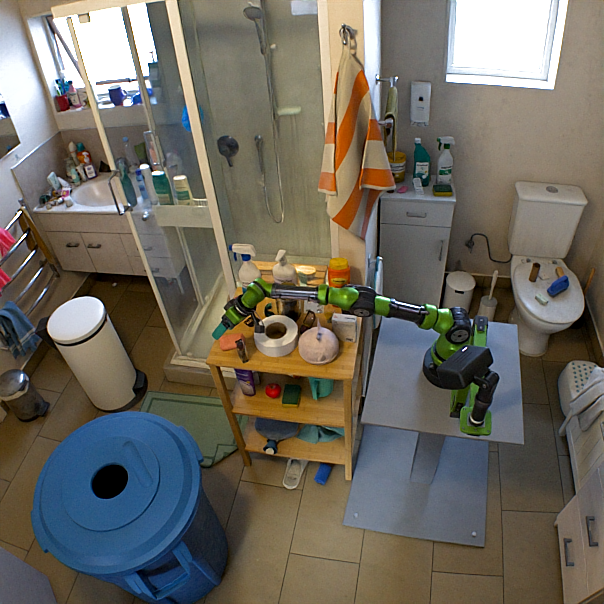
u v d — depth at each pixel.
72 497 1.345
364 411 1.474
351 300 1.347
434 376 1.498
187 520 1.321
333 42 1.271
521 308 2.323
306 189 2.779
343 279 1.721
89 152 2.866
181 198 1.914
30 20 2.325
